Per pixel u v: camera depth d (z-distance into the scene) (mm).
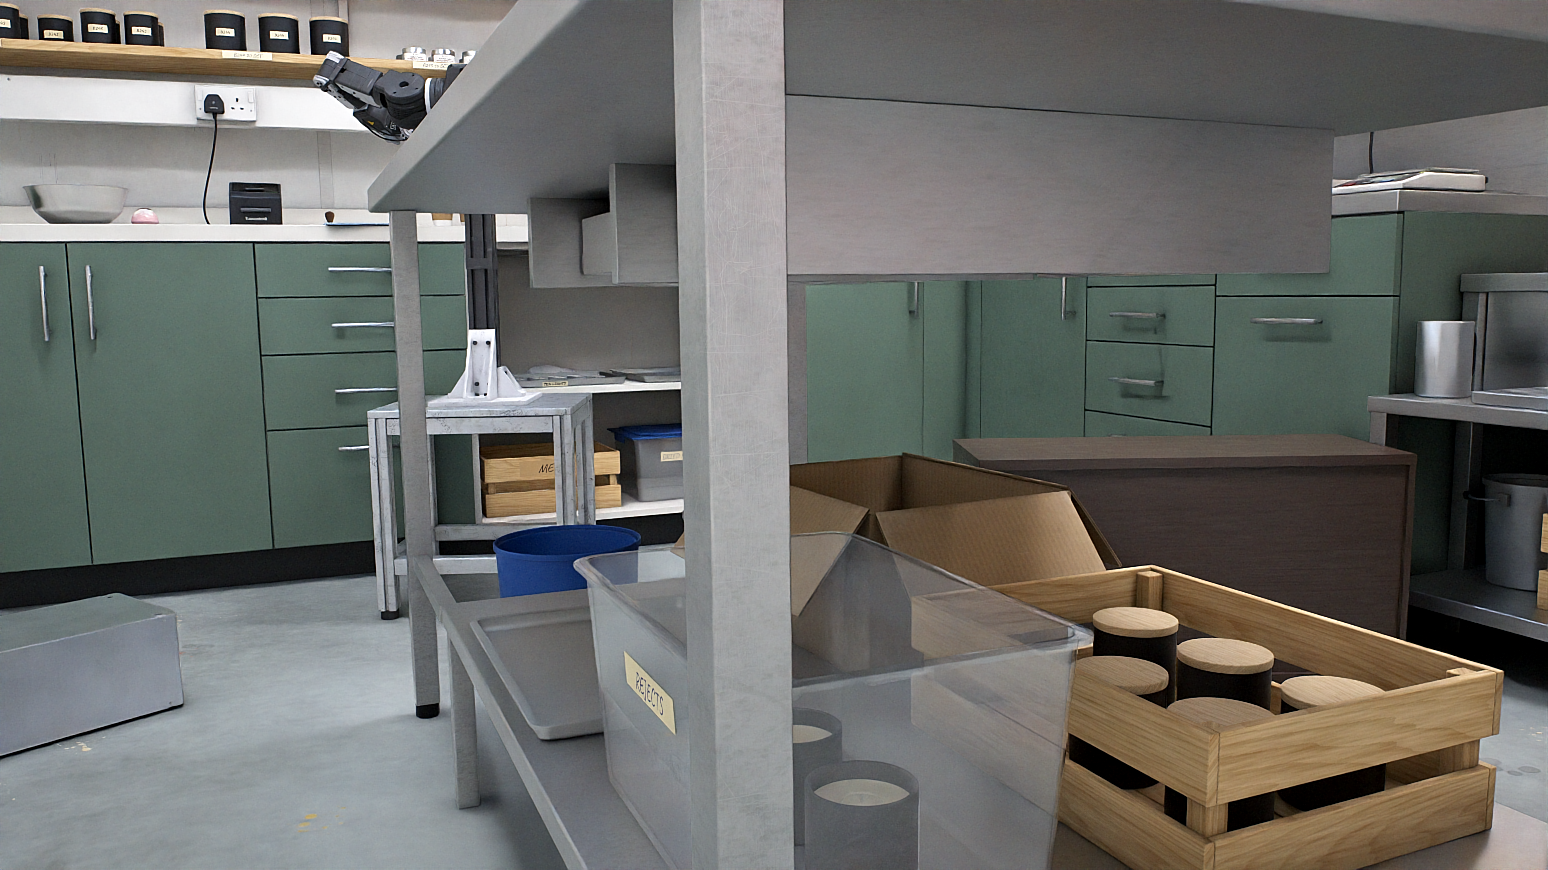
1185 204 988
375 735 1903
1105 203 955
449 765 1778
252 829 1565
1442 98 876
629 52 683
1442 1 631
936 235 895
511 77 756
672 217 1286
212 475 2791
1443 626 2424
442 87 2606
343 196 3380
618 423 3758
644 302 3750
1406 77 787
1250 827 802
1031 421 3300
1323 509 2051
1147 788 964
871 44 670
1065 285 3060
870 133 864
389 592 2580
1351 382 2296
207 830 1563
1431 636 2356
